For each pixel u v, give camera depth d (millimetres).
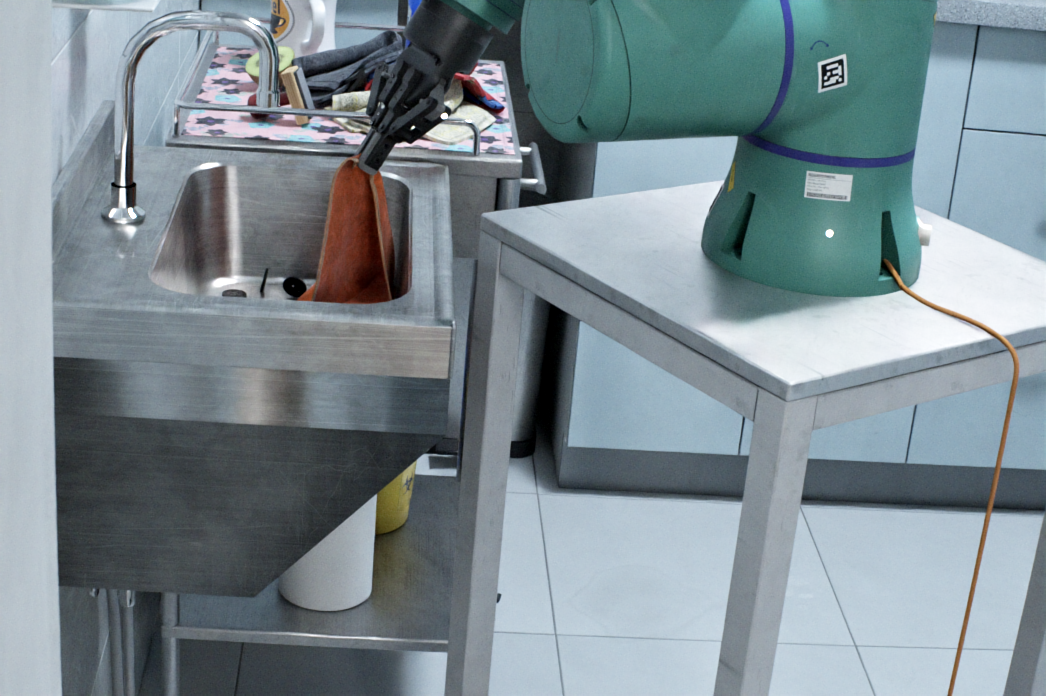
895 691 2657
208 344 1521
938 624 2846
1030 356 1584
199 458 1572
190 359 1525
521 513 3083
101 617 2097
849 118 1558
